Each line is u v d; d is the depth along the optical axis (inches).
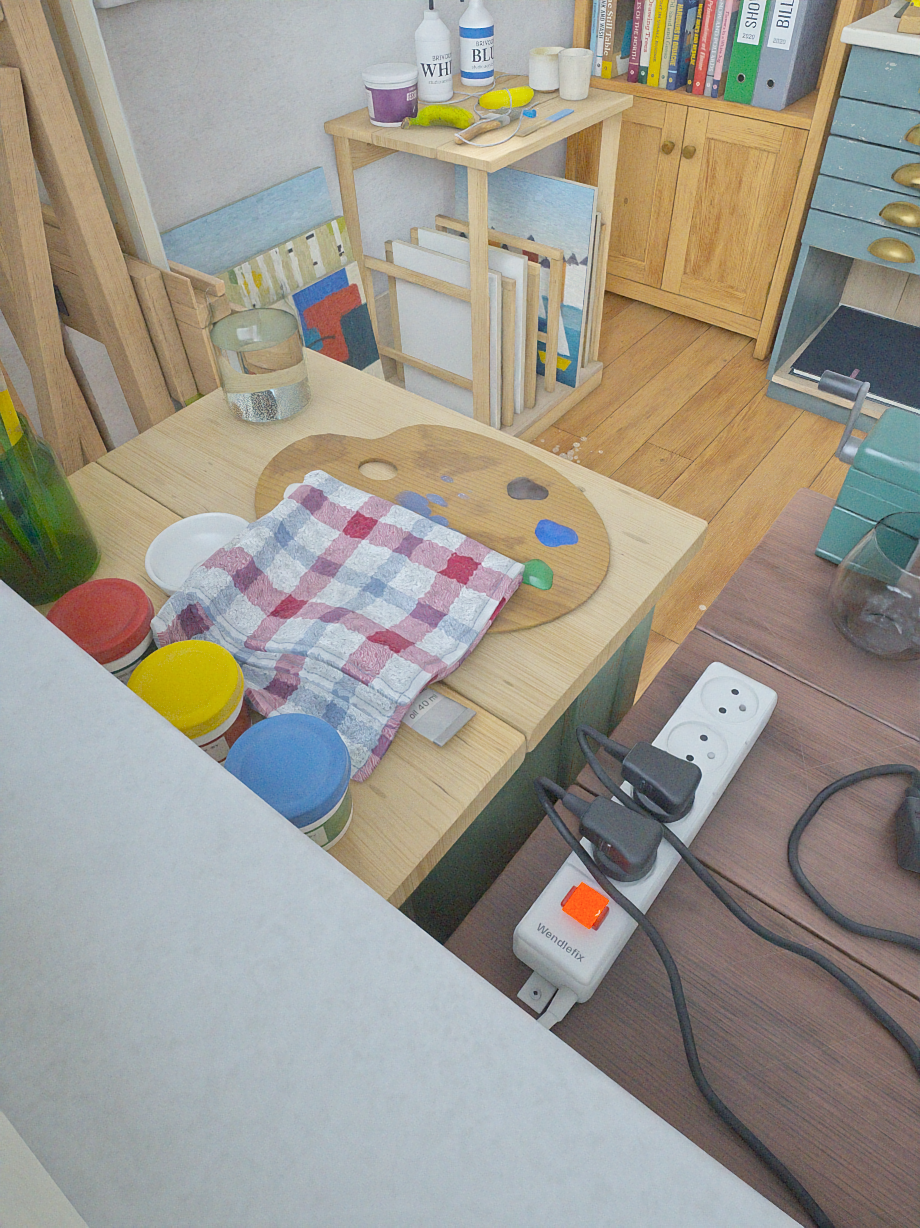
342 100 63.38
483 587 20.61
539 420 79.13
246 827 10.33
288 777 15.54
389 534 21.93
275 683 19.30
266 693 19.07
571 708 24.95
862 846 19.35
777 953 17.69
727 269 85.53
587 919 16.68
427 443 26.08
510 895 18.82
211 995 8.92
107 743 11.26
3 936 9.40
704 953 17.76
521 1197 7.55
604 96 65.56
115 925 9.48
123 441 62.10
